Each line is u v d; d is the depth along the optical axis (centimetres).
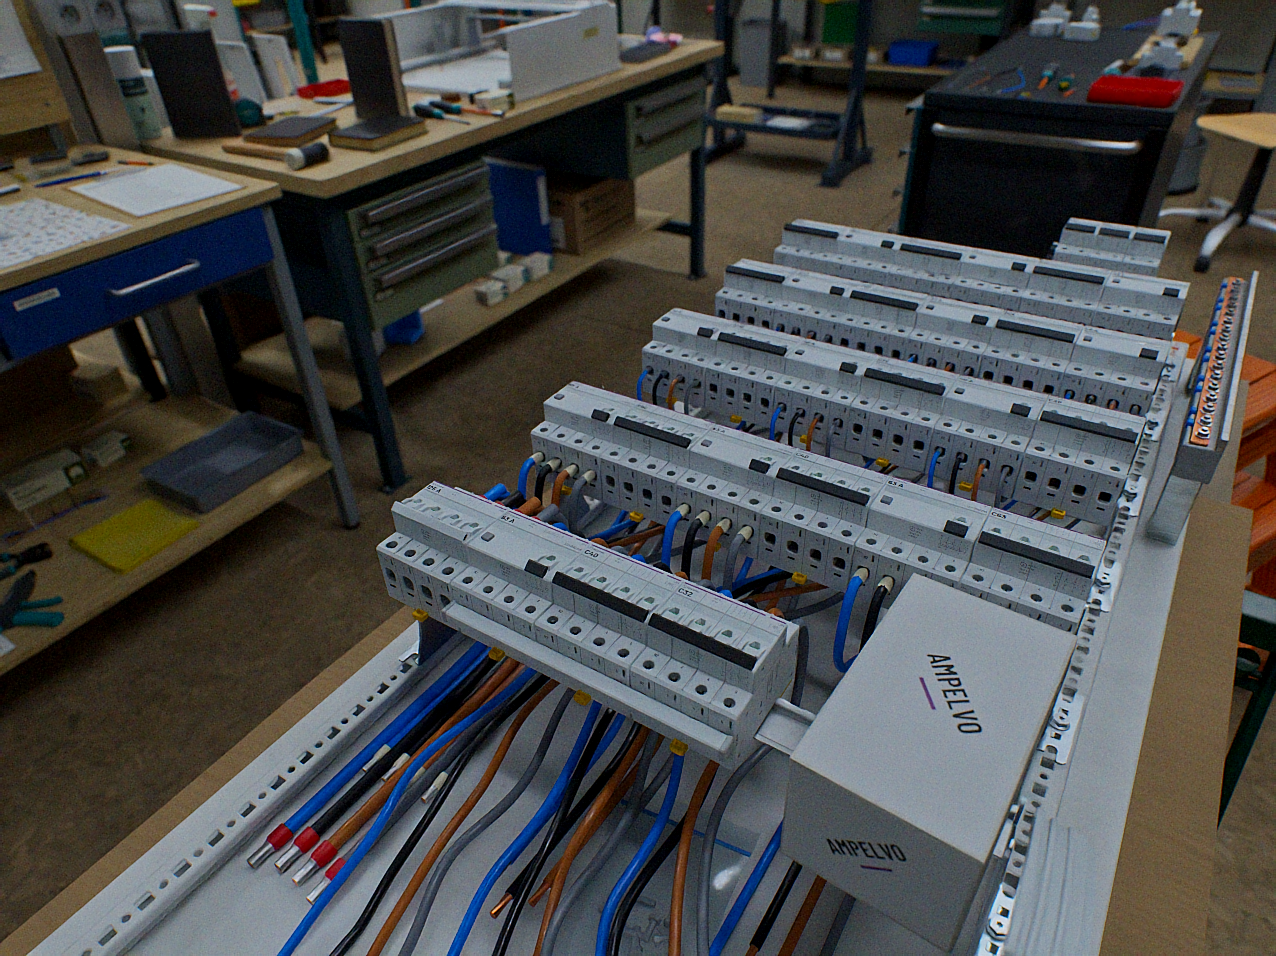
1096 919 54.1
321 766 65.0
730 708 47.8
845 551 59.7
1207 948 131.8
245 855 59.6
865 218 400.1
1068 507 67.7
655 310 325.8
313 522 225.7
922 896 39.8
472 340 310.2
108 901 57.3
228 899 57.1
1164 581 78.5
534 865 54.0
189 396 238.2
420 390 281.4
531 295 284.9
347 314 206.1
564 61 247.0
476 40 281.8
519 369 291.0
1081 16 536.3
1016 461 68.2
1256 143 315.9
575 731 67.1
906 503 59.4
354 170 187.6
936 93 209.1
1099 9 529.7
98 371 238.3
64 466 201.6
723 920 54.8
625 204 329.6
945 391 71.5
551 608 54.7
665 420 69.2
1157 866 59.1
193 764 165.2
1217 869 141.8
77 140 207.9
